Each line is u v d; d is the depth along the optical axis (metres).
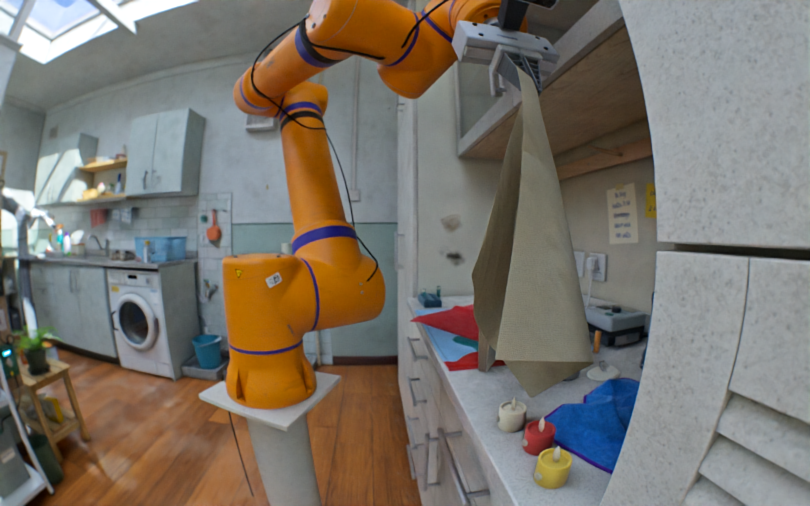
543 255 0.246
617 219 0.791
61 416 0.765
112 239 2.231
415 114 1.227
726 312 0.088
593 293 0.902
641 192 0.686
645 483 0.110
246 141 2.385
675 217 0.123
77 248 2.026
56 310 1.636
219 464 1.088
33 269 1.585
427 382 0.878
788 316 0.055
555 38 0.700
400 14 0.372
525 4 0.278
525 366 0.342
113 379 1.553
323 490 1.053
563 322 0.242
